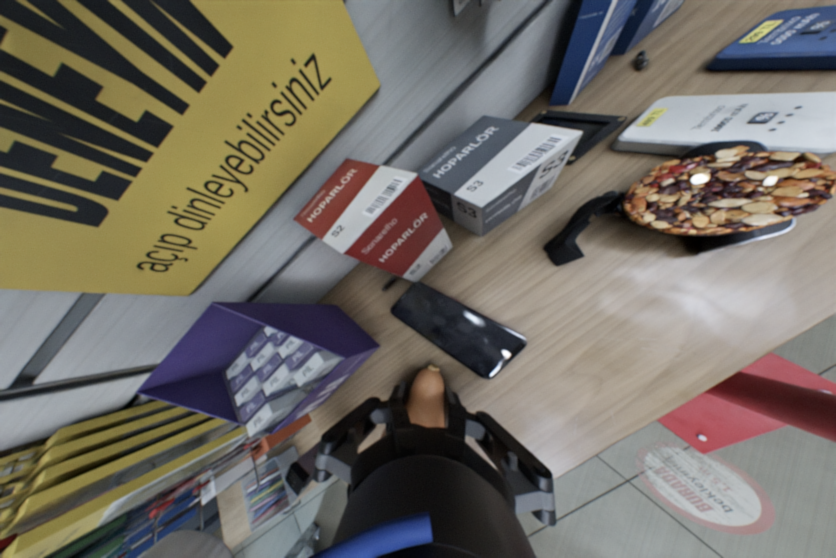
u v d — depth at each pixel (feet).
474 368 0.597
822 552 1.586
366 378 0.772
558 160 0.530
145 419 0.742
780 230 0.385
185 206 0.398
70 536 0.560
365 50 0.391
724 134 0.497
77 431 0.635
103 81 0.254
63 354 0.483
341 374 0.683
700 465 1.940
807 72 0.502
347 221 0.402
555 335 0.560
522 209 0.710
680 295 0.480
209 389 0.653
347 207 0.417
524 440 0.522
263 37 0.301
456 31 0.461
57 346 0.482
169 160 0.339
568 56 0.630
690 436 1.993
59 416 0.609
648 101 0.640
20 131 0.247
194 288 0.541
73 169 0.290
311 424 2.546
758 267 0.442
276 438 1.460
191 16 0.256
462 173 0.584
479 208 0.538
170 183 0.360
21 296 0.365
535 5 0.525
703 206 0.429
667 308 0.483
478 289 0.691
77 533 0.575
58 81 0.238
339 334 0.703
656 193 0.479
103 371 0.582
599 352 0.511
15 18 0.203
